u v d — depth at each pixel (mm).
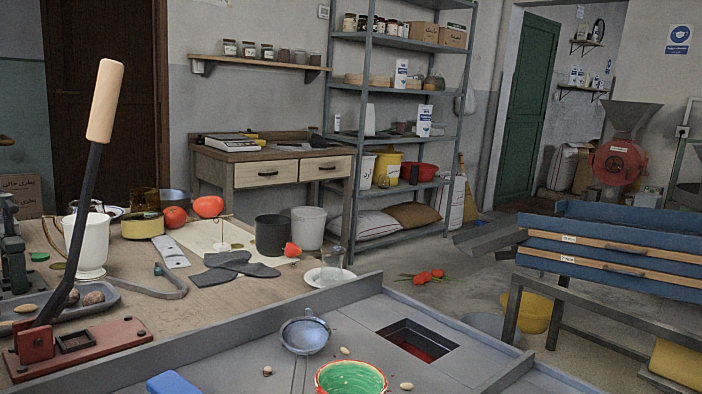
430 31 3502
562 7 5563
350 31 3251
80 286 864
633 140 3621
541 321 2574
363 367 585
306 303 838
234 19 2766
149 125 4146
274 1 2920
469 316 2545
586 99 6709
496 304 2955
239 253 1124
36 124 3558
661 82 3809
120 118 3967
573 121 6569
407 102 4018
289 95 3161
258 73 2960
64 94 3639
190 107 2705
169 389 547
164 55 2538
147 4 3907
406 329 897
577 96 6465
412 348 933
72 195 3842
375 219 3589
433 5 3773
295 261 1117
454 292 3080
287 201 3360
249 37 2860
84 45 3662
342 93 3484
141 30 3922
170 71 2580
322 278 1025
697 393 1660
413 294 3002
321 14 3167
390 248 3808
